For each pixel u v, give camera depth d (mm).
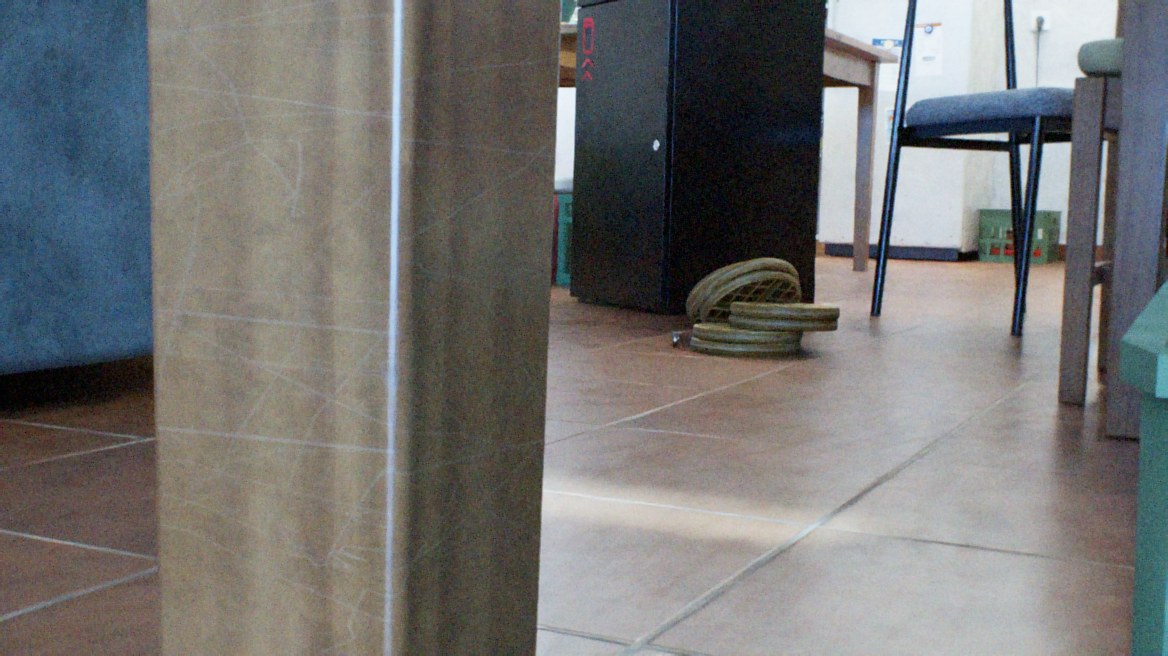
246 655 222
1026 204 2670
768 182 3011
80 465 1239
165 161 221
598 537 1031
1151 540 292
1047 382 1994
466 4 213
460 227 217
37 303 1476
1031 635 824
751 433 1499
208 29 215
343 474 211
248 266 215
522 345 237
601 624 824
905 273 4847
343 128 206
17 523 1026
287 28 208
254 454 218
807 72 3032
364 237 206
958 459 1381
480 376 226
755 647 789
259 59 211
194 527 225
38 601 839
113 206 1563
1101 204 6231
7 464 1235
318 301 210
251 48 212
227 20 213
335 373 210
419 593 214
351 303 208
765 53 2976
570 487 1202
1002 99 2743
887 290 3916
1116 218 1512
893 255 5951
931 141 3083
